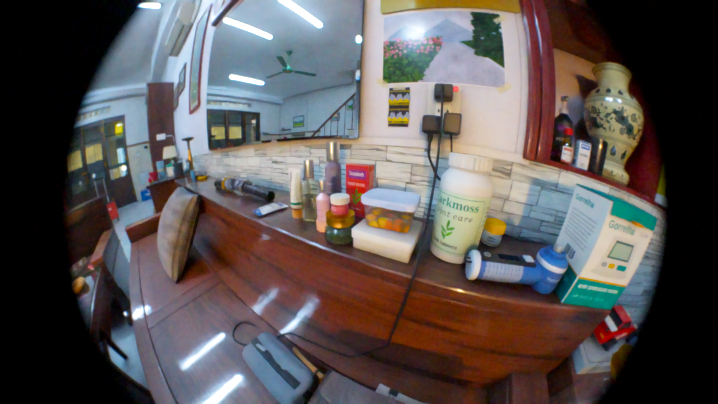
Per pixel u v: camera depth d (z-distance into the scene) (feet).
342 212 0.989
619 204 0.263
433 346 0.896
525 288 0.628
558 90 1.050
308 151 1.744
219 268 2.110
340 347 1.342
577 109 0.990
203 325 1.235
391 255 0.901
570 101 1.010
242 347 1.166
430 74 1.039
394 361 1.138
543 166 0.878
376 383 1.037
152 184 3.056
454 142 1.145
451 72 0.970
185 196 1.811
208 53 2.176
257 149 2.131
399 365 1.134
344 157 1.582
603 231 0.331
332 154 1.298
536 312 0.535
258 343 1.053
